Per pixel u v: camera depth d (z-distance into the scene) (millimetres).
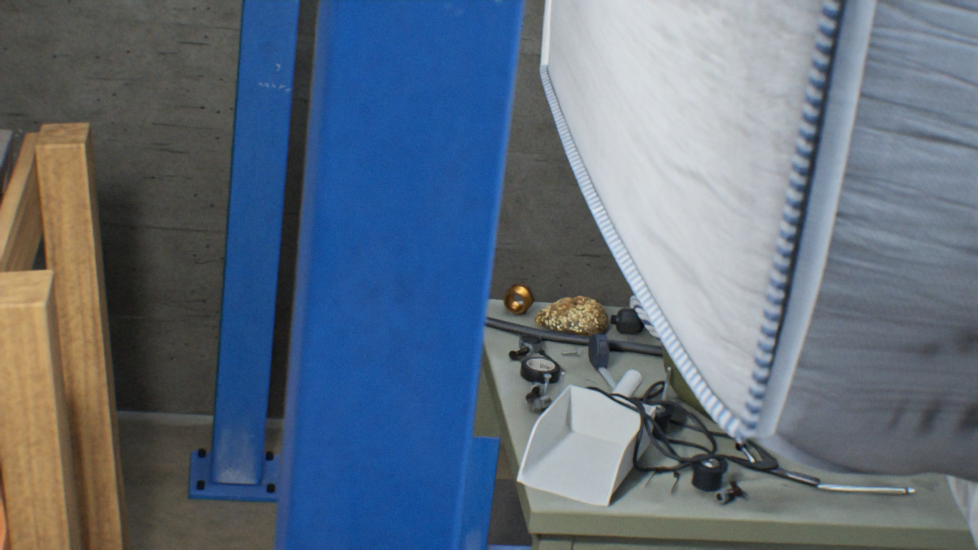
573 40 1978
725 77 1387
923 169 1307
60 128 2421
